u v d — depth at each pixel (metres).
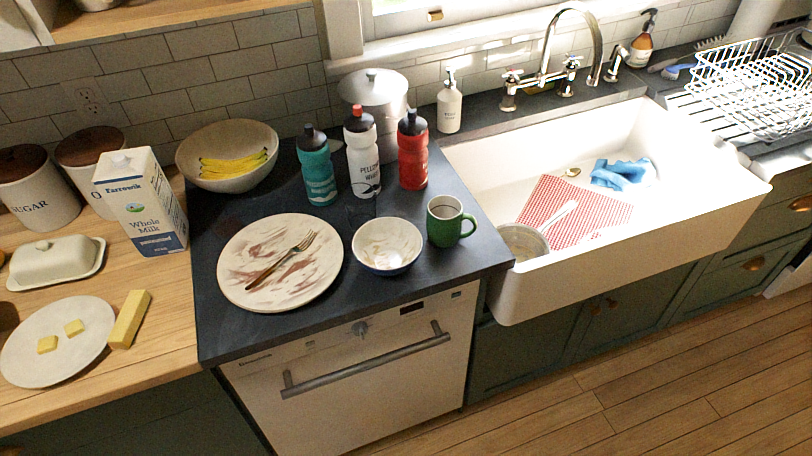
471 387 1.539
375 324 1.073
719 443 1.630
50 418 0.860
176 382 0.963
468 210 1.154
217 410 1.090
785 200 1.406
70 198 1.152
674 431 1.660
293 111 1.324
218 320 0.962
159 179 1.005
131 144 1.227
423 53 1.302
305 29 1.183
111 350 0.923
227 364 0.978
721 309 1.988
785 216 1.505
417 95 1.434
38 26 0.718
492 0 1.371
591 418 1.698
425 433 1.680
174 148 1.276
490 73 1.473
